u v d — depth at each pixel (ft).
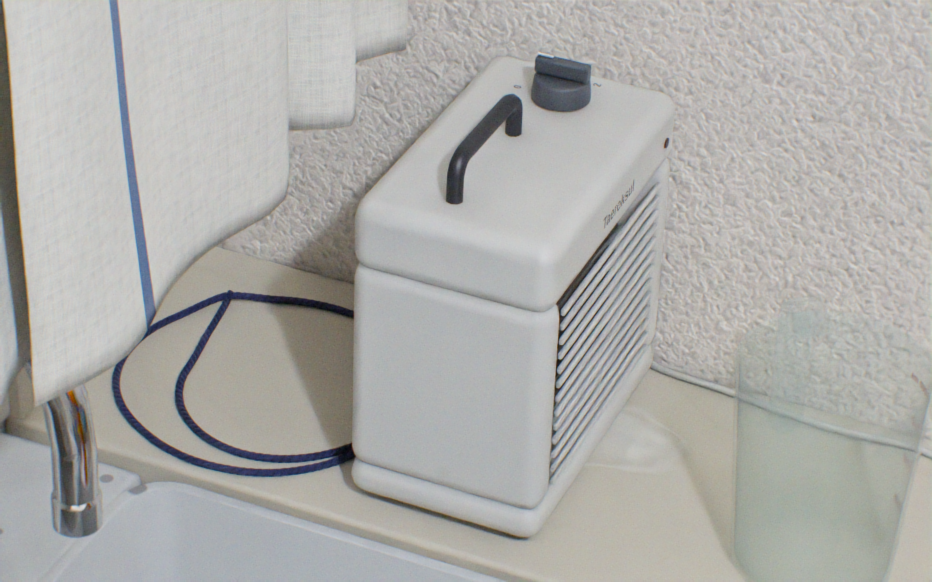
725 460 5.669
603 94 5.496
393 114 5.933
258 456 5.600
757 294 5.774
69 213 3.227
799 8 5.385
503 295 5.061
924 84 5.355
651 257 5.630
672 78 5.590
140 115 3.394
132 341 3.426
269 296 6.112
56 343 3.301
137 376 5.856
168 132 3.468
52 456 4.244
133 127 3.373
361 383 5.321
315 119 3.878
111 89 3.251
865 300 5.668
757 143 5.584
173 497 5.530
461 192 5.097
